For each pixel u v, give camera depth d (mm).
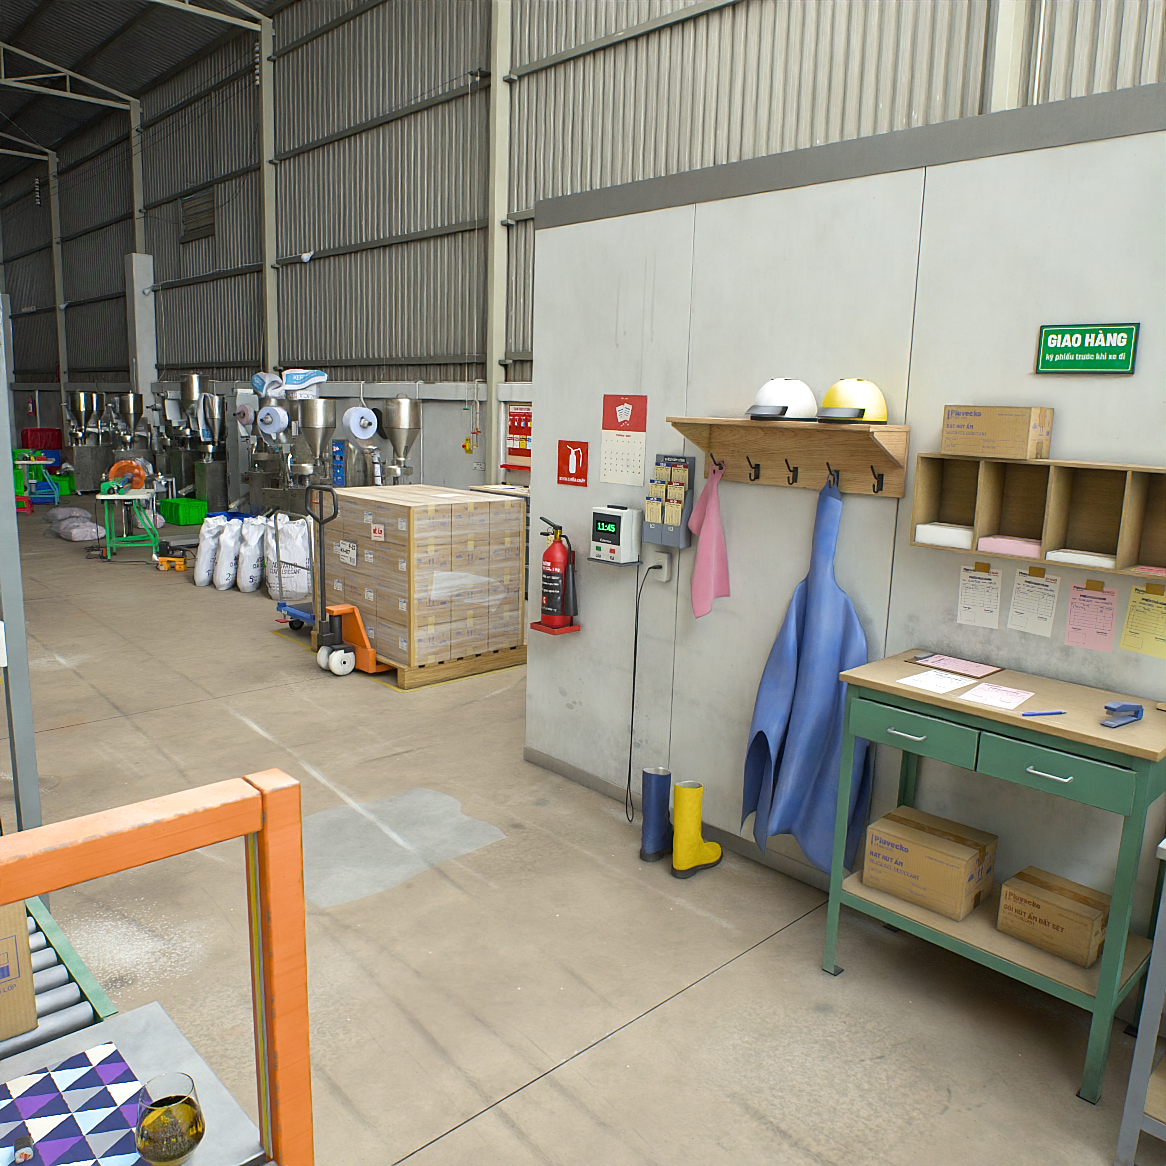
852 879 3035
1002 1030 2760
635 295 3938
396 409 9438
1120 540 2539
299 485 10056
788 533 3515
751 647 3695
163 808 1161
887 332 3145
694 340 3738
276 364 12978
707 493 3689
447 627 6034
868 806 3388
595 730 4398
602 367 4120
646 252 3869
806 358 3381
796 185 3329
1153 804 2698
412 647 5864
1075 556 2637
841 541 3357
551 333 4332
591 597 4323
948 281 2976
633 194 3881
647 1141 2309
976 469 2973
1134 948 2661
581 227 4122
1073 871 2883
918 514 2978
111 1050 1553
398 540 5841
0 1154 1324
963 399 2983
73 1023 1642
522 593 6422
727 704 3812
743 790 3564
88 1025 1660
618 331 4029
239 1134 1386
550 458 4426
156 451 15556
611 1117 2386
